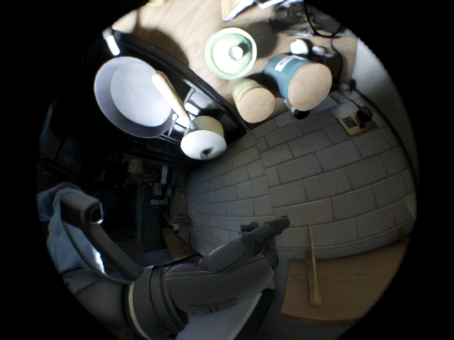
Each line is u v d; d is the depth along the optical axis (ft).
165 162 1.648
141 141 0.894
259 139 1.068
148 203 3.572
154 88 0.349
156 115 0.610
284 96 0.376
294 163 0.730
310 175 0.602
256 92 0.376
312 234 0.482
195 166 2.125
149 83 0.289
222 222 1.307
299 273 0.332
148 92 0.354
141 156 1.193
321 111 0.473
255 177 1.046
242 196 1.135
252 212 0.992
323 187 0.498
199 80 0.476
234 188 1.252
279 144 0.869
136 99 0.349
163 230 3.410
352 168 0.294
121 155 3.107
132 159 1.211
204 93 0.553
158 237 3.365
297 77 0.185
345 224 0.281
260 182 0.987
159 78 0.176
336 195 0.399
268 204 0.873
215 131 0.782
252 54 0.198
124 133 0.683
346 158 0.337
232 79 0.483
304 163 0.653
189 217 2.230
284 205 0.749
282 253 0.637
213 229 1.432
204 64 0.324
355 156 0.264
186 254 1.639
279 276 0.547
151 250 2.745
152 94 0.389
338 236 0.298
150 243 2.879
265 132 1.012
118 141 2.177
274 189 0.855
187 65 0.301
